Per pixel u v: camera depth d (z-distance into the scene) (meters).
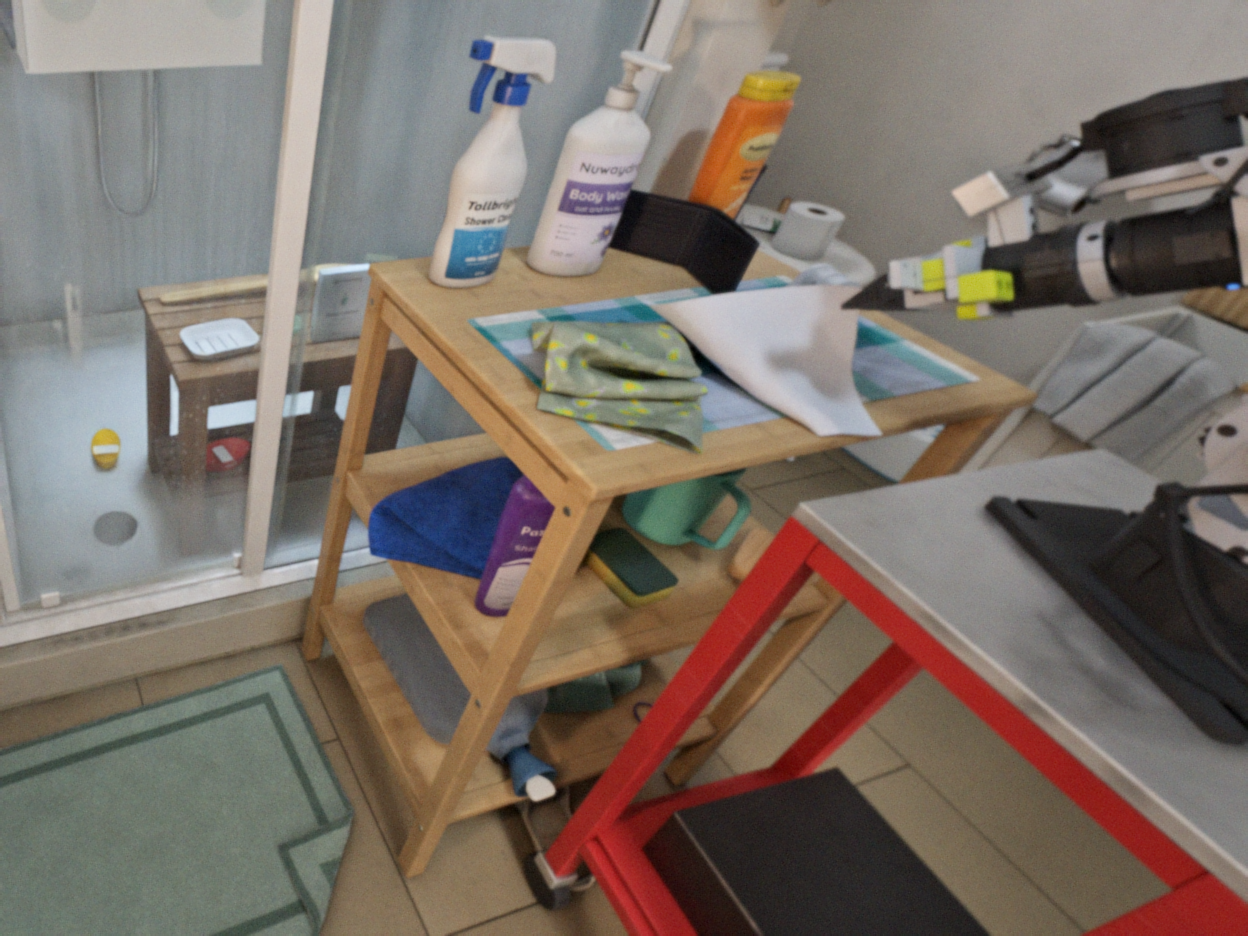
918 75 1.891
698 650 0.743
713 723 1.125
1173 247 0.492
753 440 0.662
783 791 0.897
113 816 1.146
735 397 0.712
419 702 1.087
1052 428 1.505
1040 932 1.071
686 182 1.022
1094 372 1.396
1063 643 0.520
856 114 2.036
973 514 0.620
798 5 2.095
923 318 1.959
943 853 1.151
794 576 0.642
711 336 0.711
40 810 1.149
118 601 1.311
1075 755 0.469
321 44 0.820
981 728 1.320
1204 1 1.443
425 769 1.055
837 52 2.057
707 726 1.122
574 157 0.821
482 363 0.745
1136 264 0.513
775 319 0.705
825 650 1.438
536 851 1.129
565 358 0.683
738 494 0.886
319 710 1.302
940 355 0.787
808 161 2.171
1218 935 0.418
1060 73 1.646
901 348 0.794
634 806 0.992
